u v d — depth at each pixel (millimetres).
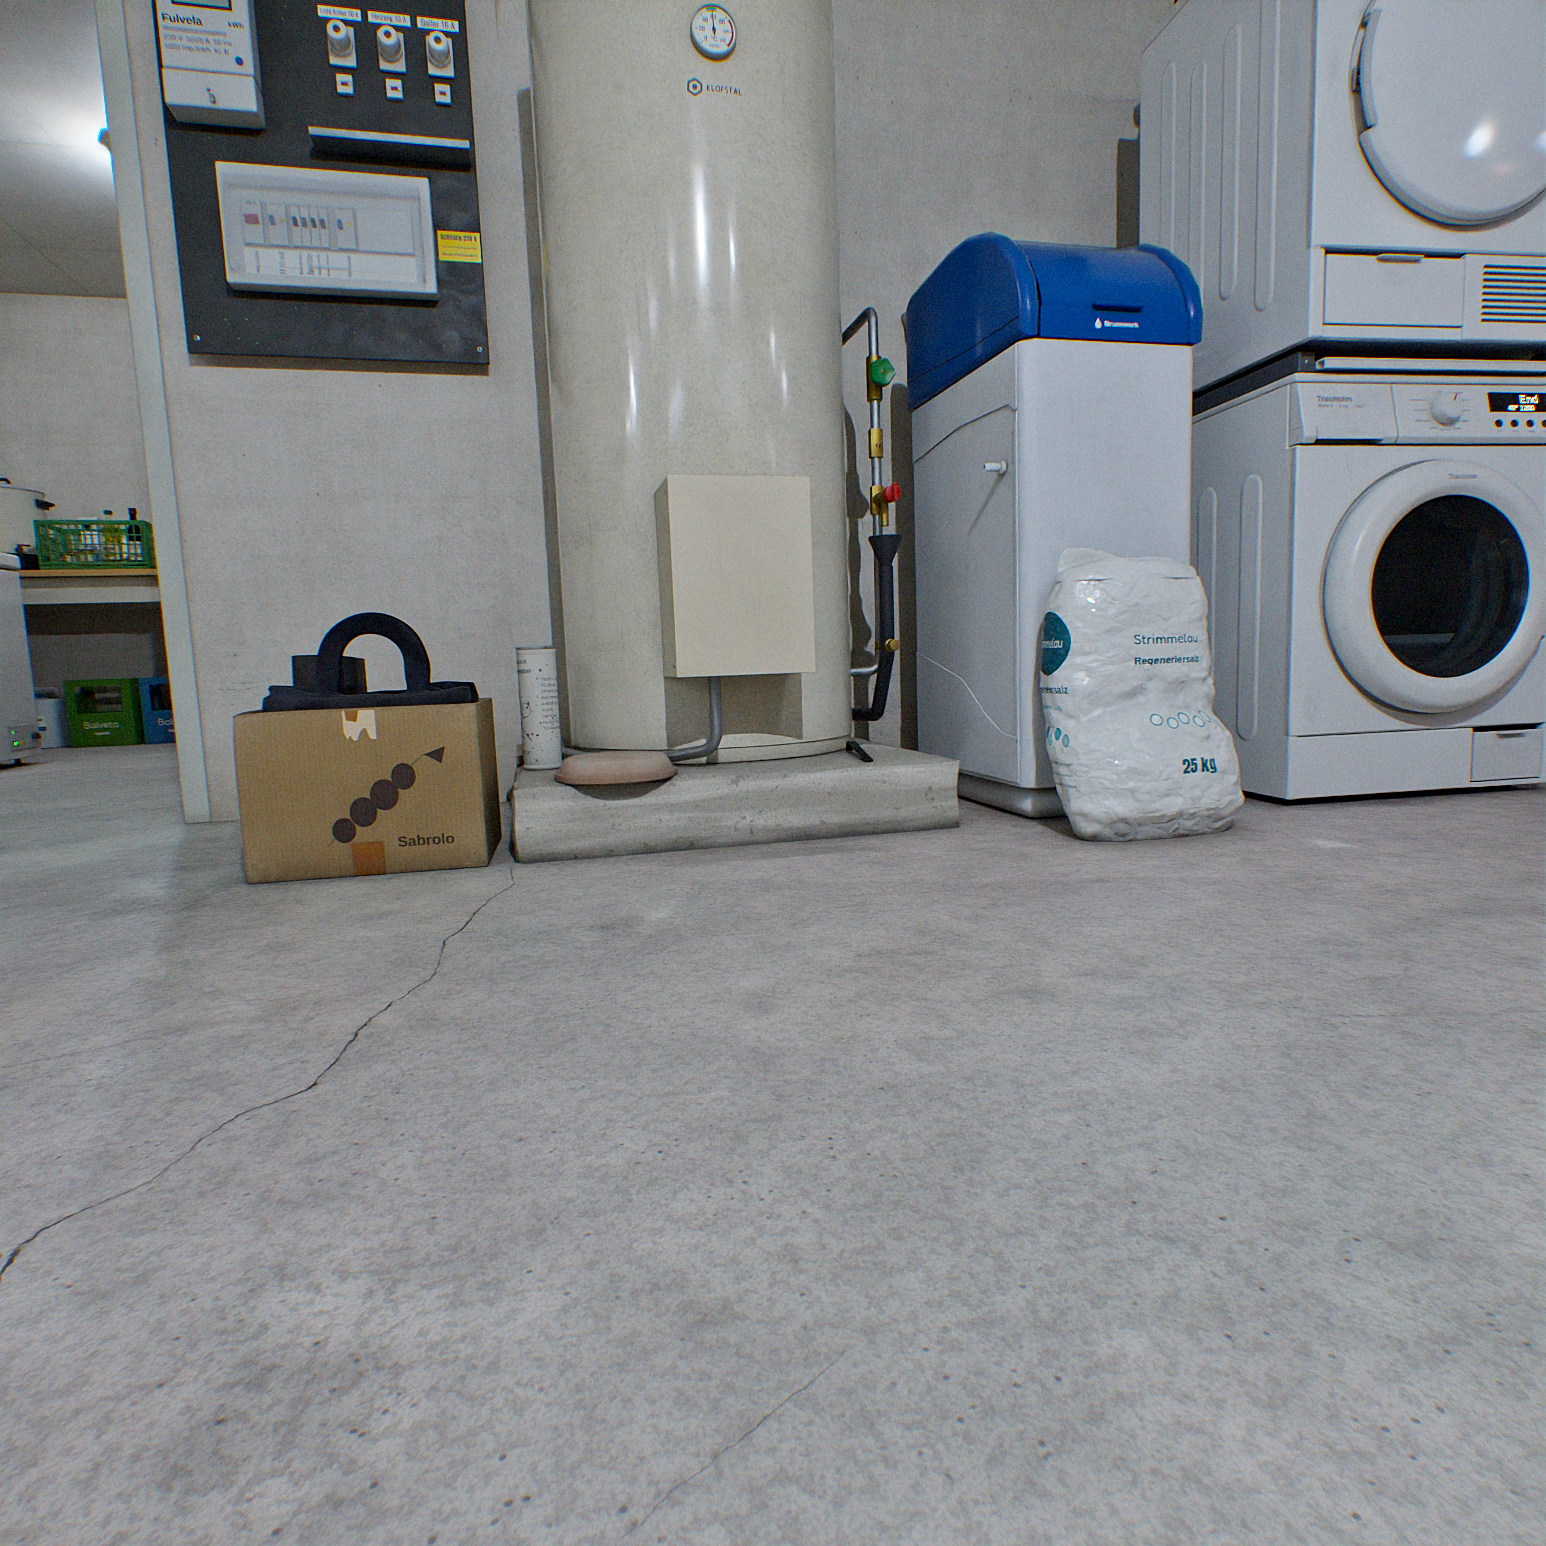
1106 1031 839
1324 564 1875
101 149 3657
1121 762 1616
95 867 1743
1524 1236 535
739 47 1747
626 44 1731
